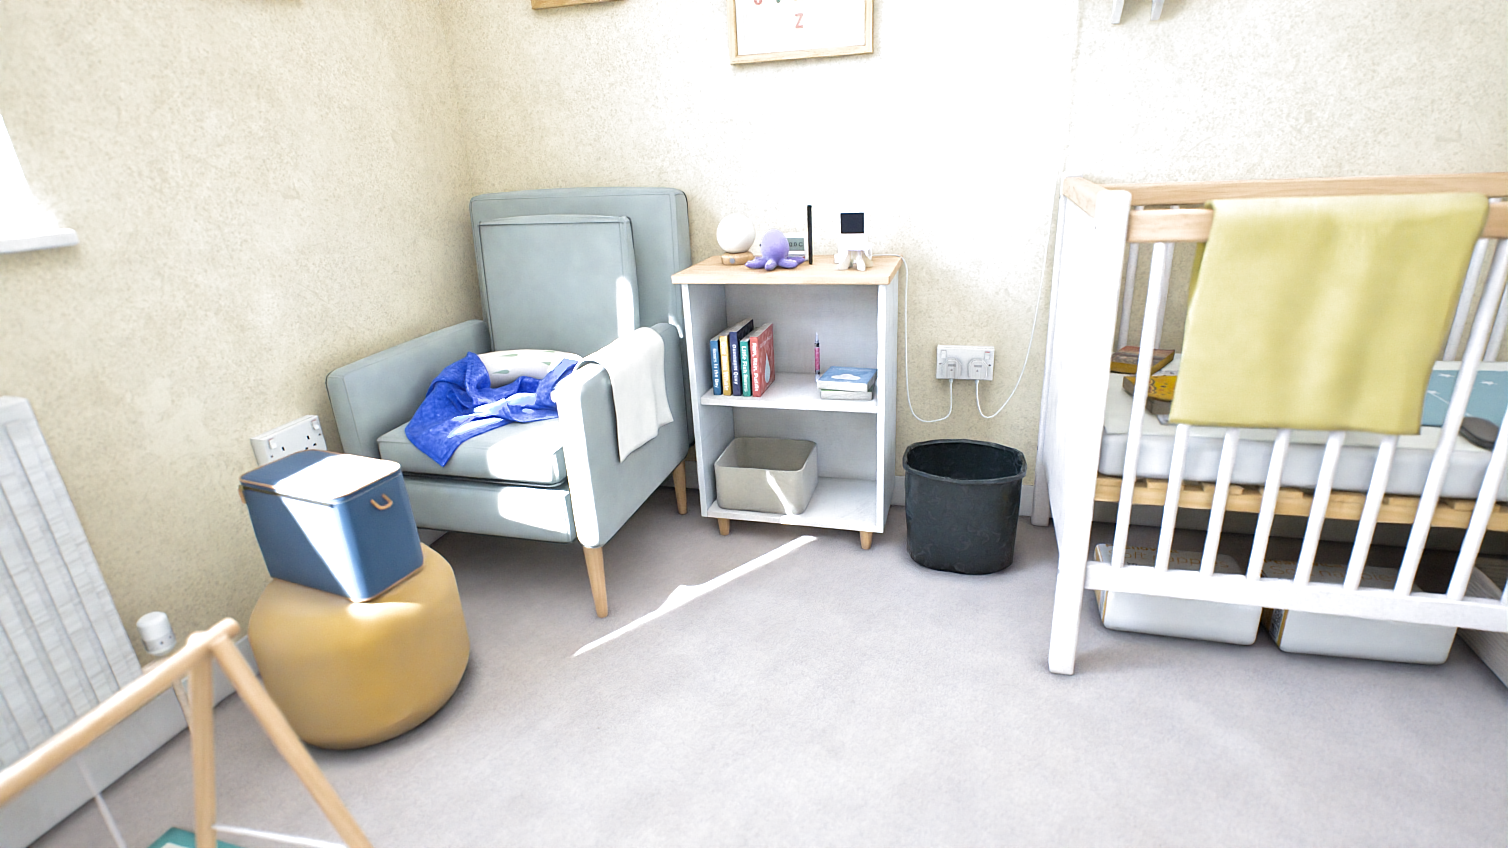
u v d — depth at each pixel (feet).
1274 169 5.442
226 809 4.164
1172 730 4.375
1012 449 6.153
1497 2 4.802
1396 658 4.770
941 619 5.477
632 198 6.394
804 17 5.881
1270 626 5.044
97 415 4.232
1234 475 4.249
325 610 4.250
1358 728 4.322
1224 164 5.514
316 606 4.278
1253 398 3.908
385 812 4.093
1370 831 3.701
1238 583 4.363
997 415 6.642
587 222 6.206
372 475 4.292
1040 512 6.634
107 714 2.406
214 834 3.241
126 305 4.348
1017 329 6.333
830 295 6.567
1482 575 4.767
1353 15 5.017
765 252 5.842
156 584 4.590
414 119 6.472
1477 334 3.628
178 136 4.580
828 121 6.154
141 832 4.046
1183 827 3.771
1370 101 5.154
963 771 4.167
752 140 6.373
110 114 4.218
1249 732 4.333
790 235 6.136
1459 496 3.987
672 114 6.479
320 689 4.246
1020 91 5.703
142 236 4.412
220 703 4.992
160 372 4.549
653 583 6.112
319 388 5.668
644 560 6.460
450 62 6.859
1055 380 5.782
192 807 4.188
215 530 4.935
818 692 4.817
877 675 4.942
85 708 3.991
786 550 6.503
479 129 7.015
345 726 4.350
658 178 6.715
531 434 5.423
